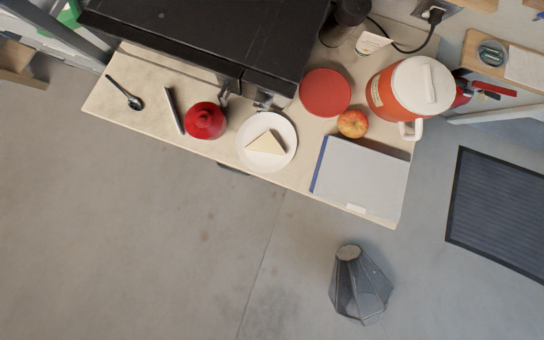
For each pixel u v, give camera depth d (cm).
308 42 76.8
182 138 93.6
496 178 182.4
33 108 177.4
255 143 90.6
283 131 95.2
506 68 96.2
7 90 179.5
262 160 92.5
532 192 181.6
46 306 153.8
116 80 97.4
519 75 95.9
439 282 165.8
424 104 80.4
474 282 167.1
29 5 65.5
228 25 76.8
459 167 182.9
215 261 161.5
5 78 151.1
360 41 96.4
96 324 152.7
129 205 166.3
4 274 156.4
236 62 74.3
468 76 131.6
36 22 68.9
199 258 161.4
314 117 97.9
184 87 98.0
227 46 75.2
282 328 155.8
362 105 100.0
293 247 165.5
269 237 166.3
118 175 170.1
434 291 164.5
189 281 158.4
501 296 166.7
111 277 157.2
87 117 177.8
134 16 75.9
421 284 164.9
